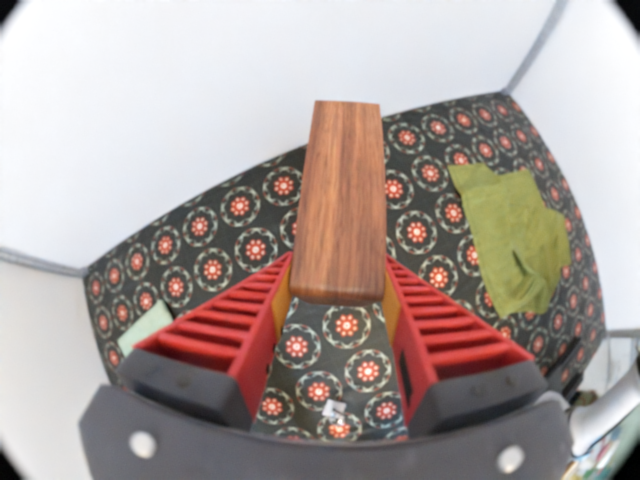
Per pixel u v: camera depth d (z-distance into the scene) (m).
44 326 0.236
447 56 0.316
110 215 0.339
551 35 0.201
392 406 0.334
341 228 0.131
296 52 0.244
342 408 0.336
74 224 0.288
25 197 0.157
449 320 0.077
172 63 0.182
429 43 0.279
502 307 0.344
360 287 0.120
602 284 0.320
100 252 0.412
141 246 0.424
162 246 0.421
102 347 0.377
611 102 0.140
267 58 0.237
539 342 0.328
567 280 0.349
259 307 0.090
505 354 0.059
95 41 0.096
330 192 0.138
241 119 0.319
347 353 0.362
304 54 0.252
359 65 0.300
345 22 0.217
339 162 0.144
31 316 0.206
